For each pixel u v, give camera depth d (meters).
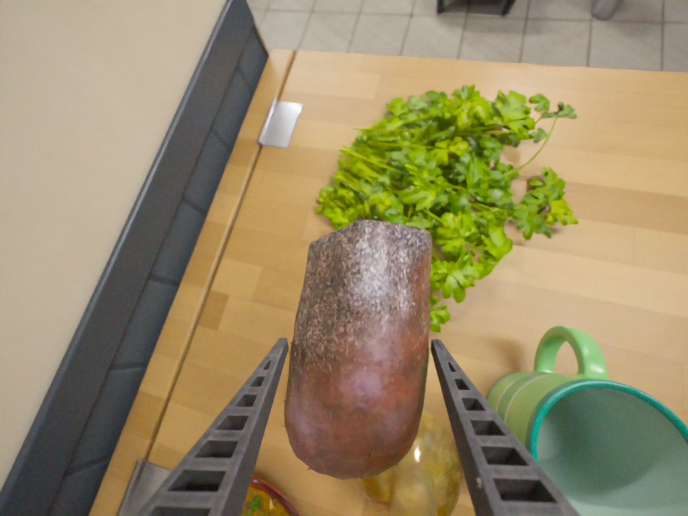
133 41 0.251
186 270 0.354
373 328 0.116
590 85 0.342
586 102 0.337
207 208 0.381
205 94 0.329
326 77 0.402
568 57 1.405
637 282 0.281
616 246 0.292
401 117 0.348
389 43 1.585
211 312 0.335
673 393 0.254
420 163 0.269
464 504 0.255
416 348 0.125
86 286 0.255
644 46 1.362
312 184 0.361
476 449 0.088
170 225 0.330
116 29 0.237
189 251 0.366
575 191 0.312
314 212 0.350
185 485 0.086
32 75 0.195
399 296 0.123
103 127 0.242
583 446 0.237
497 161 0.292
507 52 1.462
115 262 0.268
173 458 0.299
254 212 0.362
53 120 0.210
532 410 0.179
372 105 0.379
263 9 1.797
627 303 0.277
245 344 0.320
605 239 0.295
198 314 0.341
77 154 0.228
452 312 0.298
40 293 0.224
